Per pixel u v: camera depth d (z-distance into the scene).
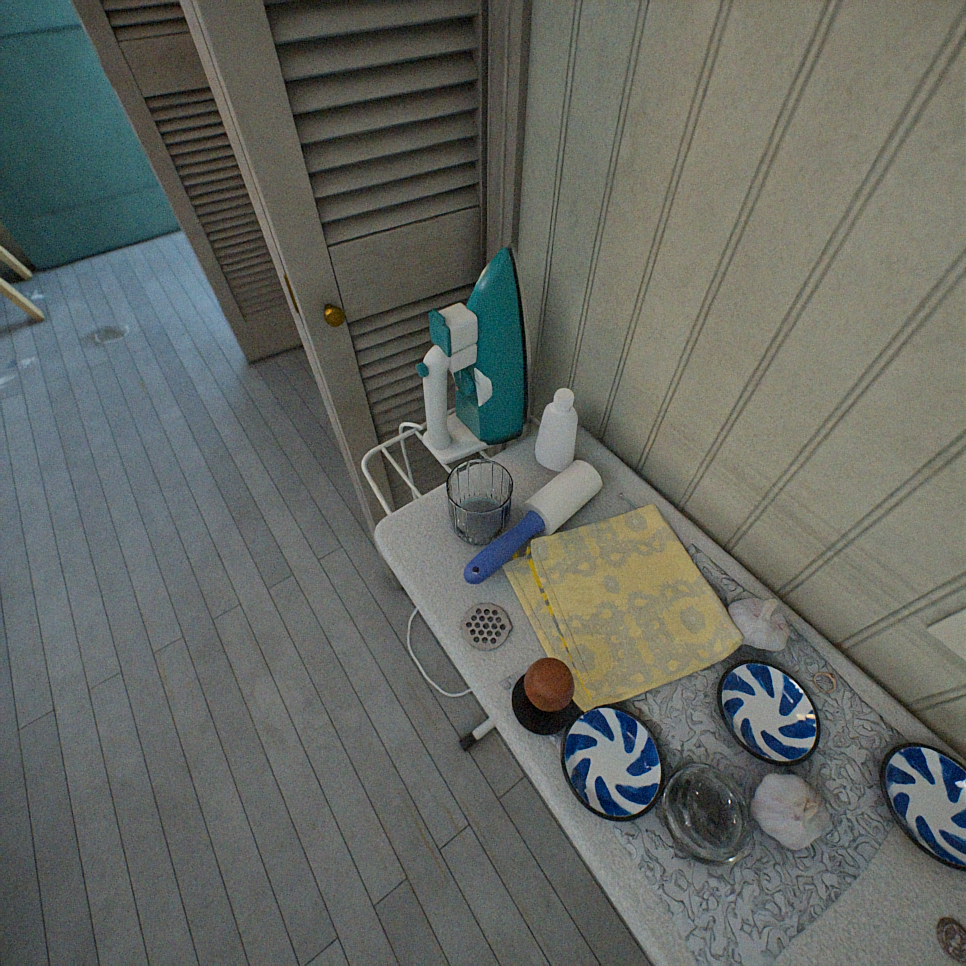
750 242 0.443
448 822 1.158
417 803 1.181
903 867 0.433
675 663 0.532
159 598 1.498
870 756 0.484
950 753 0.486
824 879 0.428
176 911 1.066
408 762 1.232
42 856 1.124
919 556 0.452
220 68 0.488
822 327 0.427
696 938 0.406
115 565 1.566
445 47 0.575
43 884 1.094
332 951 1.026
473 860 1.115
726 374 0.529
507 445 1.071
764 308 0.461
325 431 1.906
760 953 0.400
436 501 0.670
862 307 0.395
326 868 1.108
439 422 0.683
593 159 0.539
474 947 1.029
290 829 1.152
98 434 1.904
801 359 0.455
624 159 0.508
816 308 0.424
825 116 0.357
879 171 0.347
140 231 2.741
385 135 0.619
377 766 1.228
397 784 1.204
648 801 0.452
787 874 0.430
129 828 1.155
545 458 0.688
